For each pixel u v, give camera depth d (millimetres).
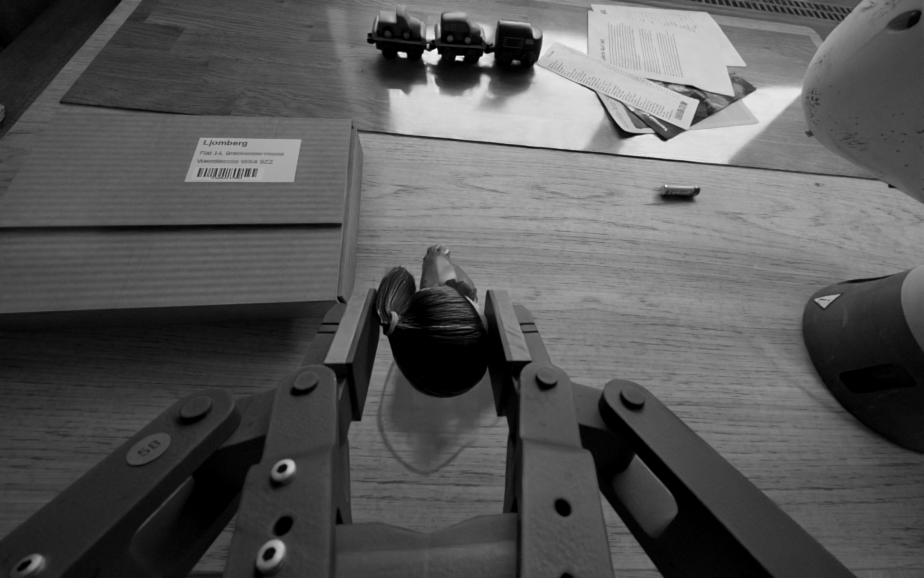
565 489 51
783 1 632
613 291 309
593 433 73
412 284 144
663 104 429
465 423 249
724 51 500
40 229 242
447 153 362
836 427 274
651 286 315
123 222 247
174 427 60
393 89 395
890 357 253
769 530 52
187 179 268
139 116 291
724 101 446
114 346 248
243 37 409
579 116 406
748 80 474
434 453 238
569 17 500
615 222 344
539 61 445
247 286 239
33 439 219
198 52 390
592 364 277
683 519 59
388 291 110
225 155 282
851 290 297
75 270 232
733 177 389
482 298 293
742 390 280
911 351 242
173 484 55
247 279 241
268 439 59
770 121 439
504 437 247
